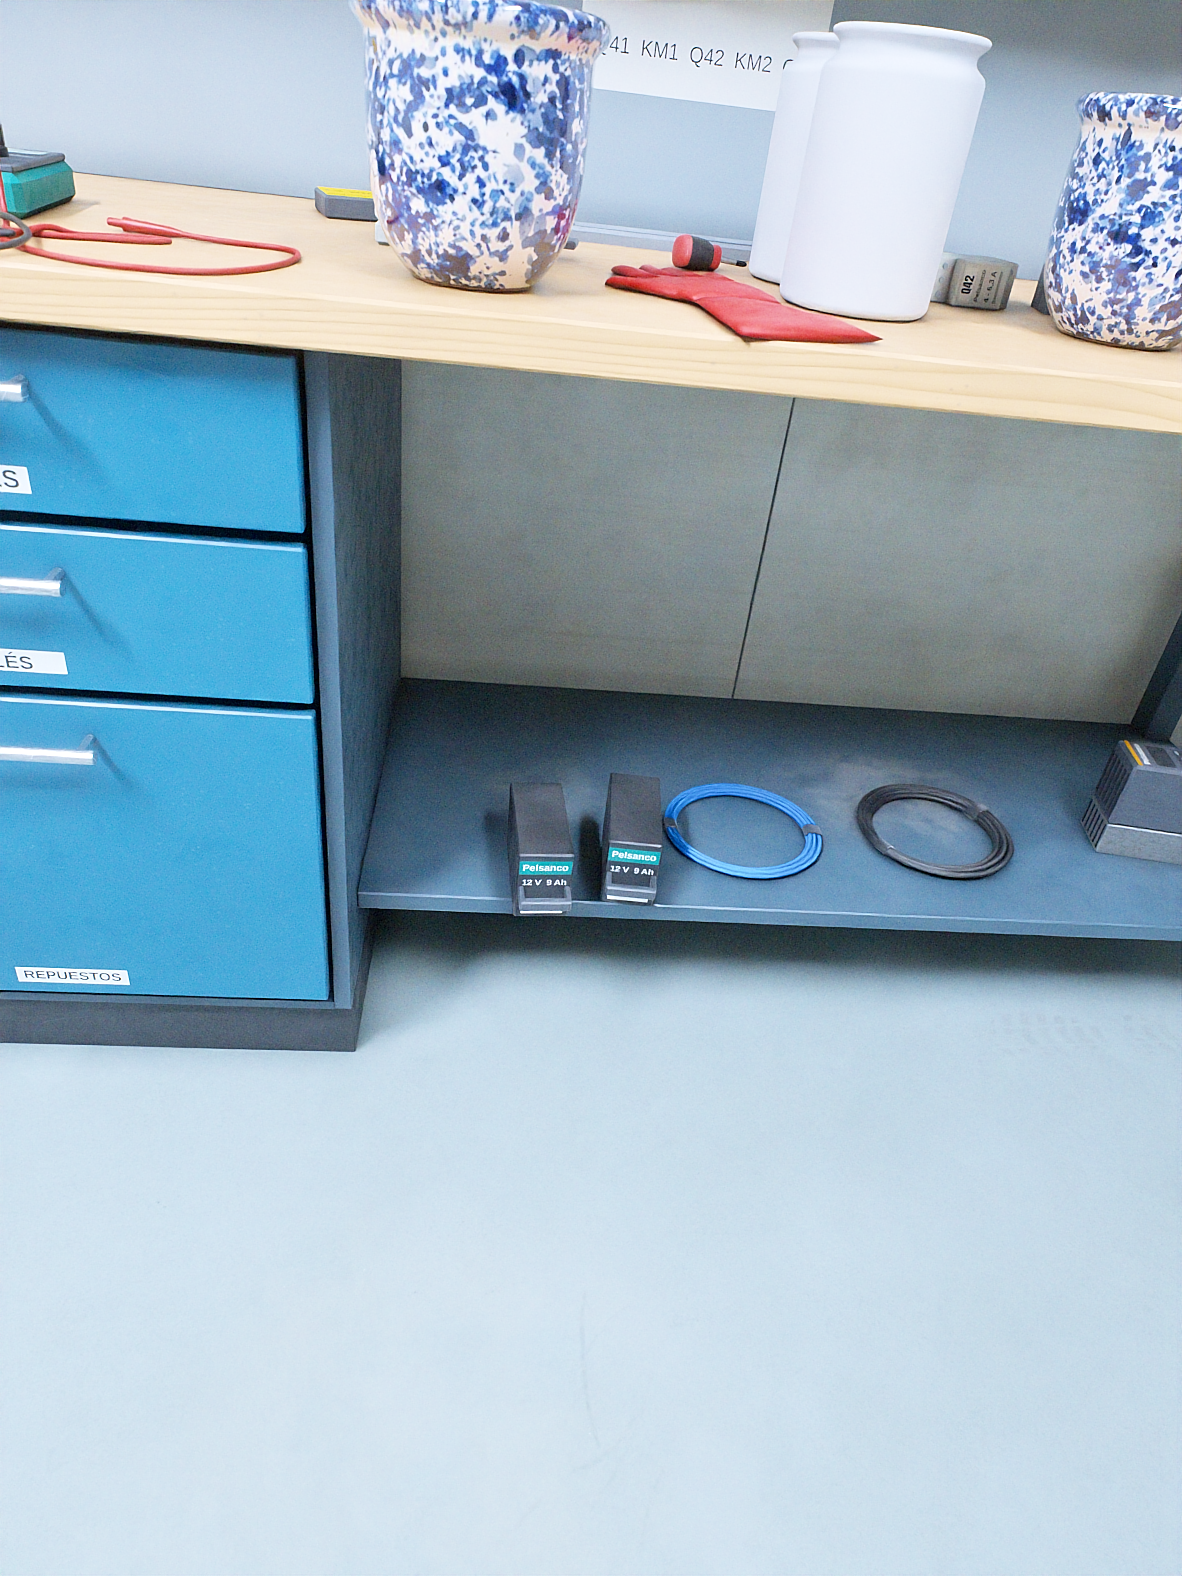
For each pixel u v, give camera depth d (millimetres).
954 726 1736
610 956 1501
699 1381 1009
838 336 807
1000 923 1312
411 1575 853
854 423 1535
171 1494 883
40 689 1568
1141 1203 1238
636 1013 1412
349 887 1150
